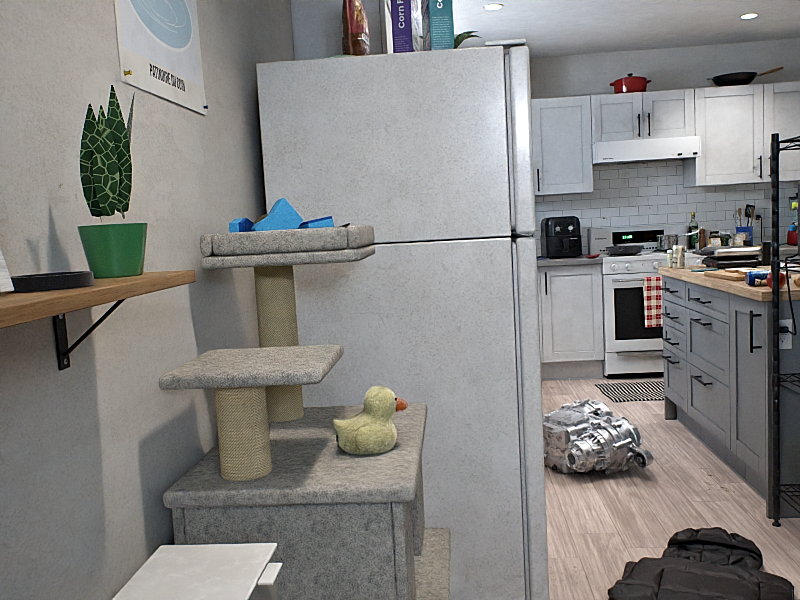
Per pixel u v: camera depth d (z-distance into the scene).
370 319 1.987
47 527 0.966
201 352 1.567
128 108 1.269
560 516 3.128
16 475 0.905
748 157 5.618
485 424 1.994
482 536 2.028
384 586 1.242
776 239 2.801
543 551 2.020
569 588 2.524
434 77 1.908
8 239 0.912
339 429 1.386
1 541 0.870
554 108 5.682
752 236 5.833
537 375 1.971
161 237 1.384
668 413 4.453
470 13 4.579
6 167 0.915
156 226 1.363
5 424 0.888
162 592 0.982
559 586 2.542
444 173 1.932
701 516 3.049
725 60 5.863
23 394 0.928
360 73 1.920
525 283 1.947
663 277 4.352
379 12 2.600
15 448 0.906
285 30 2.529
